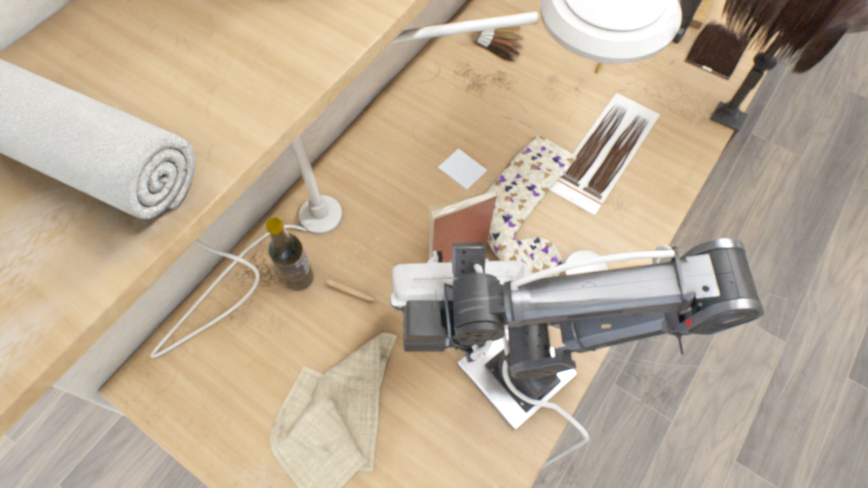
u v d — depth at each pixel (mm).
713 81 1248
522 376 831
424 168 1144
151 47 547
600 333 754
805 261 2048
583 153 1158
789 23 900
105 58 541
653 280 640
